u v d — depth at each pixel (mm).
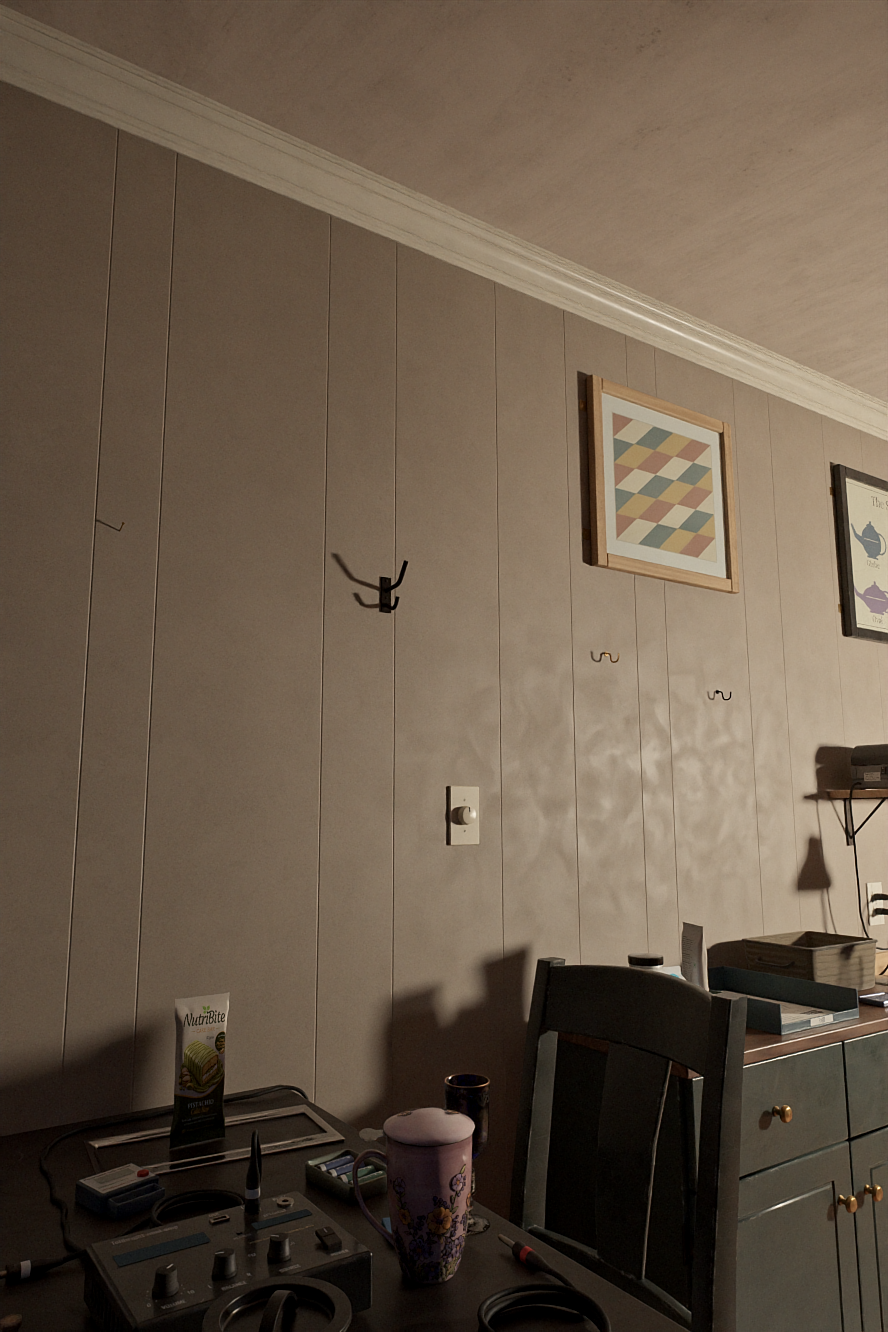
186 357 1559
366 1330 768
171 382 1537
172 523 1506
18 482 1377
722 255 2046
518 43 1479
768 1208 1542
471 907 1742
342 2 1403
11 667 1338
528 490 1969
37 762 1341
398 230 1845
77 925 1342
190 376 1558
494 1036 1733
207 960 1444
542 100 1598
